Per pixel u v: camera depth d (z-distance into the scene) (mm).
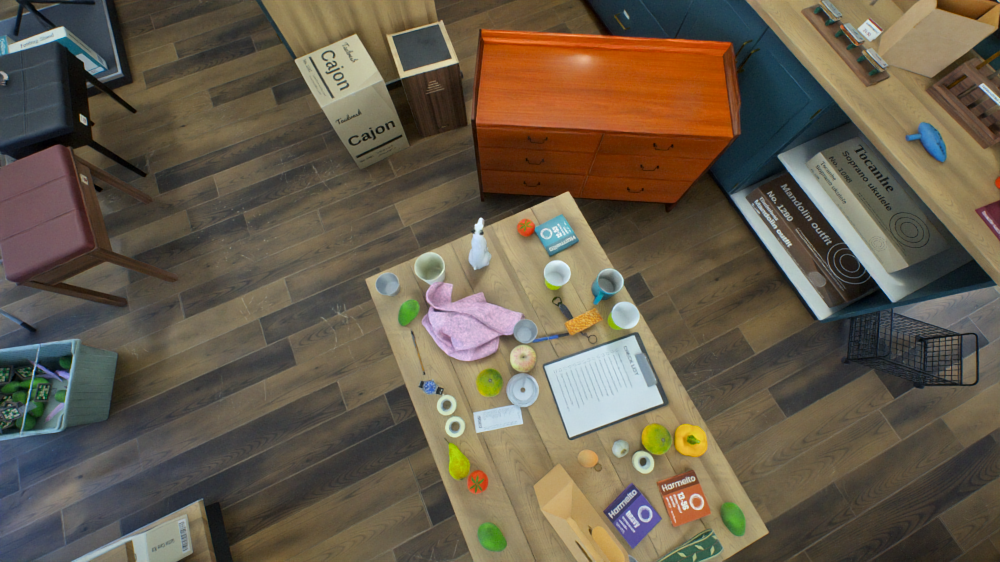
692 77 1634
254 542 1710
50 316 2006
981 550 1711
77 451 1816
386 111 1996
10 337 1973
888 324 1940
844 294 1832
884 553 1706
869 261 1613
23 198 1660
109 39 2453
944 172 1294
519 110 1581
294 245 2128
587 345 1179
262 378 1917
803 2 1519
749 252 2125
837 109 1525
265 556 1694
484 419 1114
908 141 1330
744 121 1818
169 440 1832
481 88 1613
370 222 2170
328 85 1812
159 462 1804
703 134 1550
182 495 1763
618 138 1589
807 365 1946
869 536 1725
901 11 1507
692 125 1563
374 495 1766
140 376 1918
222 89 2439
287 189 2230
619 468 1078
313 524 1731
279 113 2386
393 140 2203
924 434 1852
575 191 2021
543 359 1166
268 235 2145
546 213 1310
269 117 2377
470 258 1206
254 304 2029
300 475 1790
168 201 2205
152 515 1739
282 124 2362
